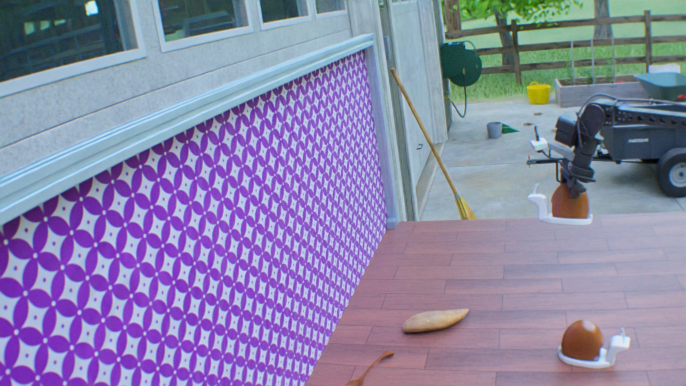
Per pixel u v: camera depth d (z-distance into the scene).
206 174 0.955
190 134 0.911
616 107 1.229
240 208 1.068
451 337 1.424
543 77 9.724
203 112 0.885
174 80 1.427
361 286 1.768
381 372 1.330
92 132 1.114
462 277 1.720
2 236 0.538
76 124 1.067
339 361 1.400
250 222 1.105
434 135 6.390
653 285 1.465
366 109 1.972
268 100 1.207
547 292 1.548
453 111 7.998
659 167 3.876
